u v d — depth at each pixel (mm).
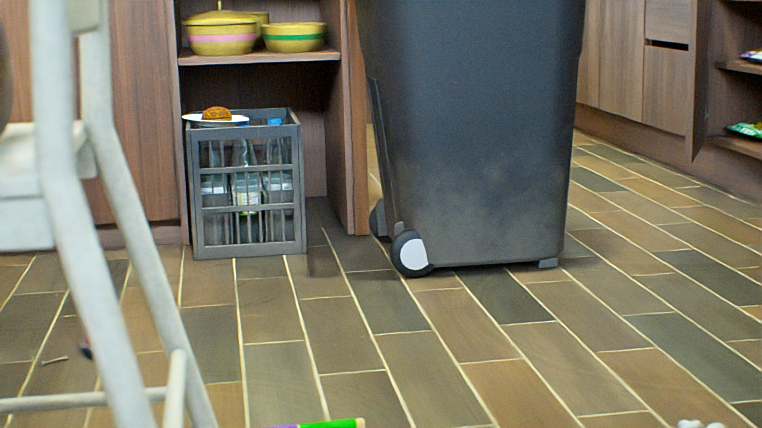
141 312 2410
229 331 2263
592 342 2138
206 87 3493
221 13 2993
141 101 2885
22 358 2132
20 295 2567
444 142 2536
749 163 3422
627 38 4212
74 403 1365
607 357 2051
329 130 3420
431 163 2545
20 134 1156
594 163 4139
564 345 2124
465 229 2600
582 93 4768
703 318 2267
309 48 3035
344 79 2981
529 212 2615
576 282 2555
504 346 2128
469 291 2507
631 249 2844
